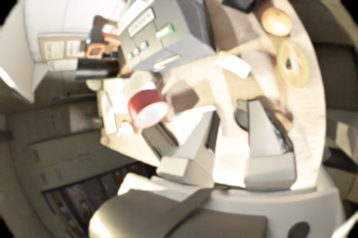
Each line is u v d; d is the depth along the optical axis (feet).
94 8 0.773
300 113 0.433
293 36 0.354
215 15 0.618
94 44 0.862
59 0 0.336
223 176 0.794
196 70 0.811
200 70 0.791
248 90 0.614
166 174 0.192
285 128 0.502
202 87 0.805
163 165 0.208
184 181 0.177
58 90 2.755
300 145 0.444
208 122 0.260
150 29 0.532
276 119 0.532
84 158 4.153
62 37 0.902
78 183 3.808
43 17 0.370
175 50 0.590
